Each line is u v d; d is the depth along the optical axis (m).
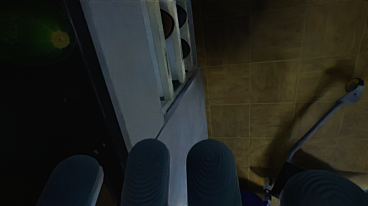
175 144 0.428
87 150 0.212
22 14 0.103
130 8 0.248
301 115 0.985
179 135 0.463
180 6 0.589
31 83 0.186
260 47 0.888
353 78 0.855
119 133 0.208
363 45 0.793
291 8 0.795
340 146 1.009
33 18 0.105
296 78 0.911
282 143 1.081
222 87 1.018
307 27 0.811
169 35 0.495
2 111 0.216
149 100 0.298
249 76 0.959
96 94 0.175
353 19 0.763
